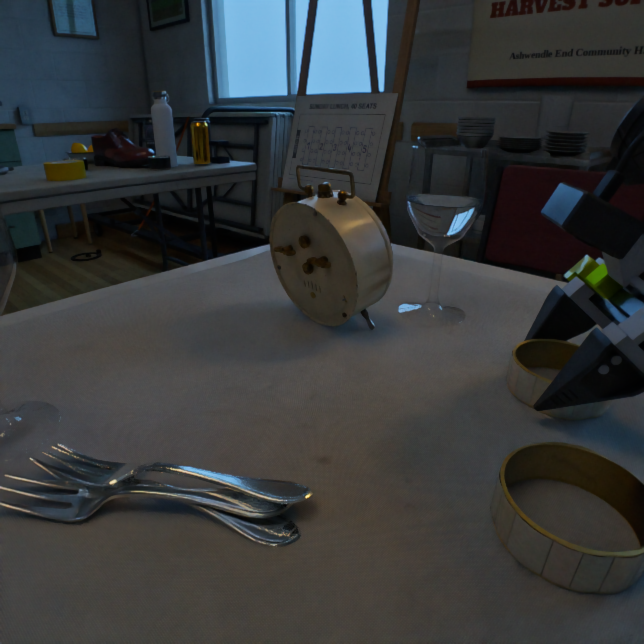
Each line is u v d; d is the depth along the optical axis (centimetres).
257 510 20.9
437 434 26.9
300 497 20.9
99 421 27.8
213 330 39.5
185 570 18.7
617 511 21.4
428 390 31.2
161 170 155.4
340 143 191.9
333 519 21.2
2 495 22.0
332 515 21.4
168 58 349.3
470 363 34.6
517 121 195.3
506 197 104.4
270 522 20.9
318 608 17.2
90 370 33.2
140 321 40.1
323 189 35.9
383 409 29.2
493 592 17.8
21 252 303.3
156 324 39.9
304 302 41.4
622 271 25.8
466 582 18.2
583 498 22.2
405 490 22.9
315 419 28.2
